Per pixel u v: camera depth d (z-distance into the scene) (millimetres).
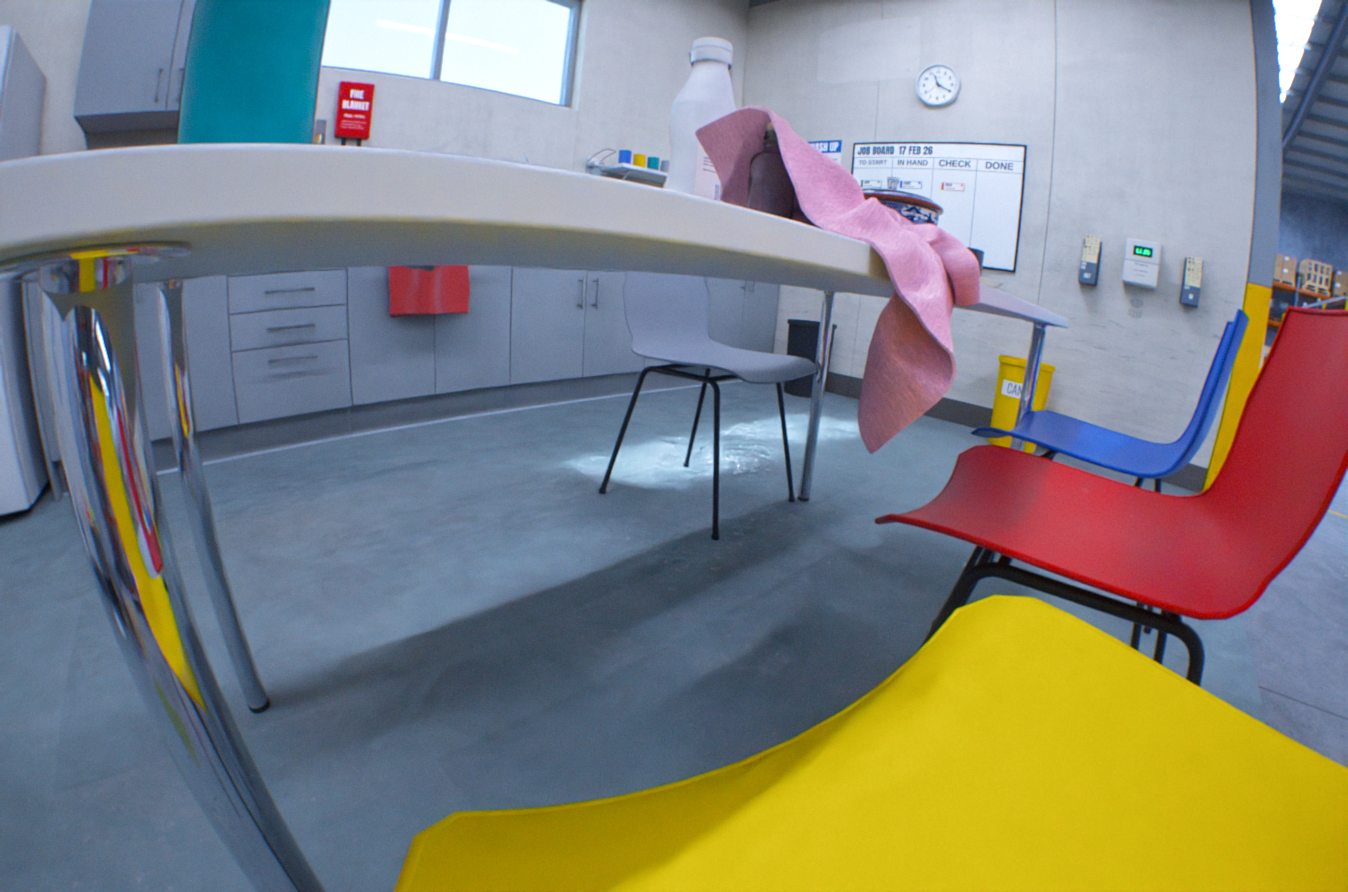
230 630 690
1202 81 1914
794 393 3788
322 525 1424
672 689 980
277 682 824
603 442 2408
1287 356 507
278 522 1401
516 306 2598
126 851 420
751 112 414
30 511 1145
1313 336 448
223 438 1788
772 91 3786
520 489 1827
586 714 896
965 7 2682
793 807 251
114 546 144
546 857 201
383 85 2179
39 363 1114
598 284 2864
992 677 342
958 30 2768
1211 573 498
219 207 117
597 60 2995
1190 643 439
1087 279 2612
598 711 907
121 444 143
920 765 278
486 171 177
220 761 188
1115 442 1159
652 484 1971
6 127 751
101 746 551
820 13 3344
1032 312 885
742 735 880
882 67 3182
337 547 1320
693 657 1076
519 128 2812
